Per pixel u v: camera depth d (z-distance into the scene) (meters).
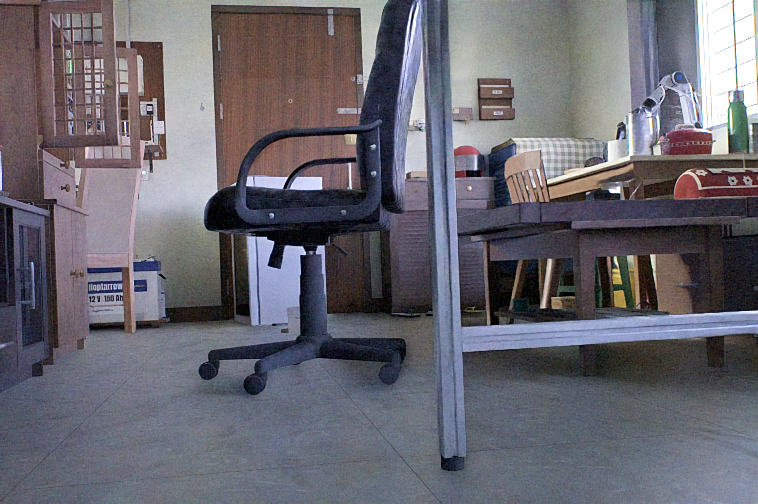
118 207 4.104
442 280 1.178
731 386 1.819
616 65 4.873
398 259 4.926
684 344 2.699
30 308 2.219
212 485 1.148
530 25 5.506
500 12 5.467
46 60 2.863
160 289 4.781
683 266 2.869
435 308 1.198
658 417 1.504
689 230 2.126
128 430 1.581
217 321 4.973
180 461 1.302
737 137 3.366
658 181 4.216
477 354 2.645
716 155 3.310
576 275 2.075
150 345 3.467
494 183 5.280
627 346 2.707
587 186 3.744
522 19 5.496
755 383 1.847
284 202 2.017
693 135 3.311
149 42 5.016
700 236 2.132
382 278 5.223
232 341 3.505
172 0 5.065
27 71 2.853
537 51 5.511
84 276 3.359
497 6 5.464
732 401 1.636
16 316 2.190
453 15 5.405
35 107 2.856
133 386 2.205
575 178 3.873
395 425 1.526
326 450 1.340
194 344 3.431
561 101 5.536
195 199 5.065
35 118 2.855
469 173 5.292
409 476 1.154
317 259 2.240
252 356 2.253
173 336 3.916
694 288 2.804
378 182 1.981
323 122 5.225
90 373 2.542
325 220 1.992
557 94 5.531
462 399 1.180
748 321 1.286
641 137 3.301
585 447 1.289
